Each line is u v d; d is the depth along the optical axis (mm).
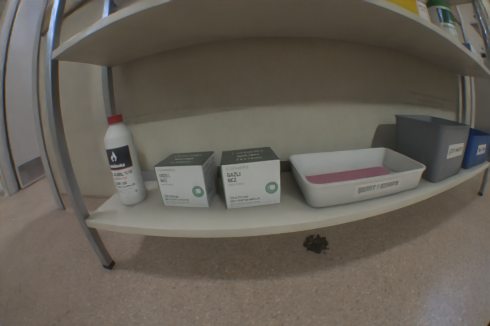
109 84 395
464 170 263
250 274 335
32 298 132
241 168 303
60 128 242
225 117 461
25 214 470
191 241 447
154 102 452
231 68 426
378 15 195
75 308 185
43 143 483
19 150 761
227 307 260
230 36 359
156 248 418
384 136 461
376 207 259
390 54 387
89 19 365
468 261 129
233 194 316
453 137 226
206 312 250
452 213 300
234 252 402
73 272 280
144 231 279
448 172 260
